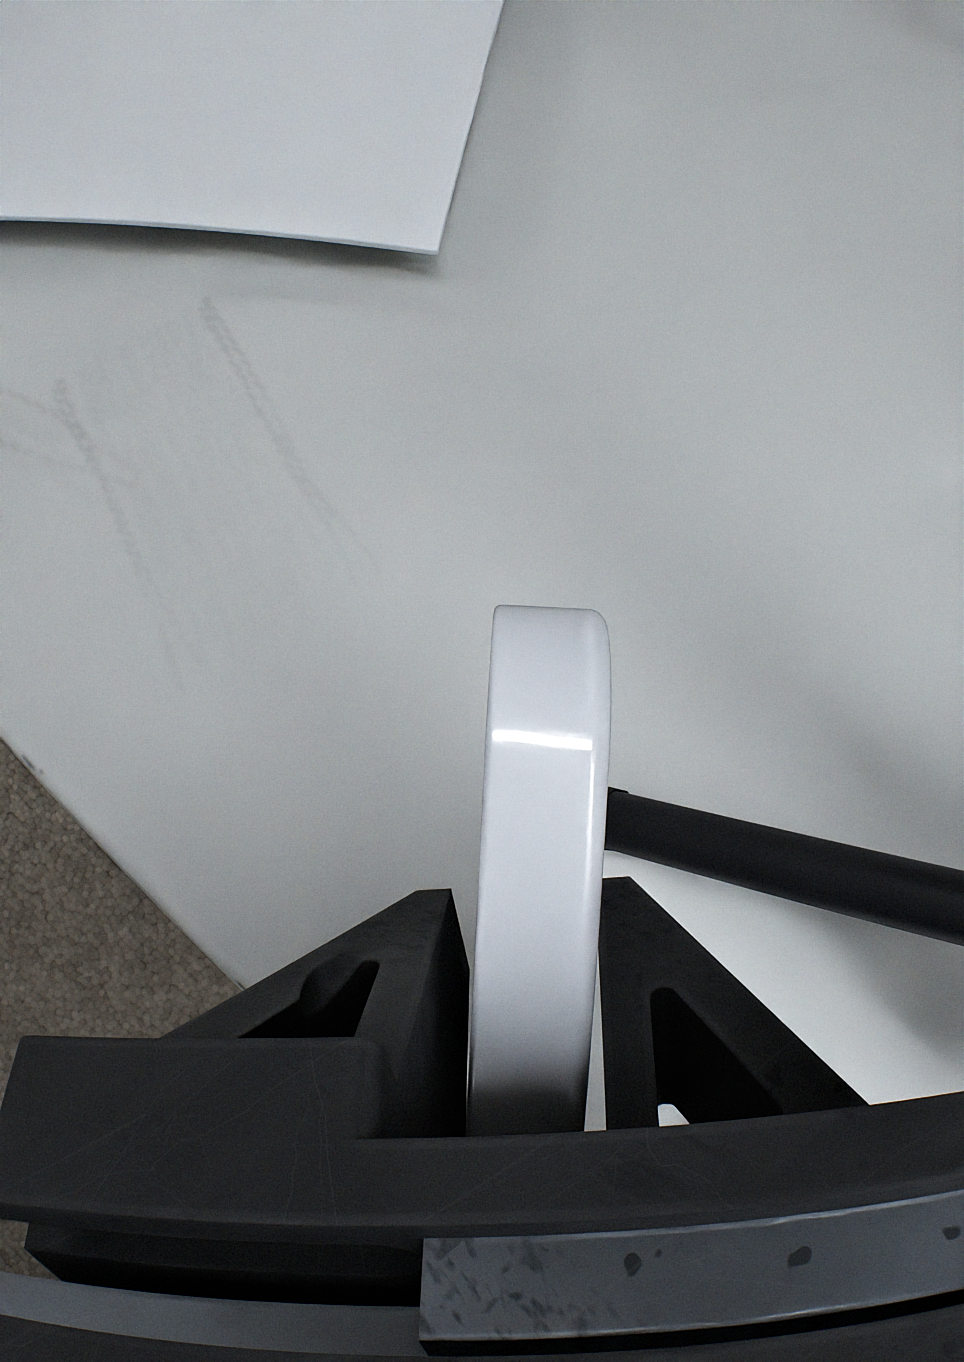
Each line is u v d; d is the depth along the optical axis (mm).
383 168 282
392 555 278
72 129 288
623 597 276
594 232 301
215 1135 81
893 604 275
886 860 194
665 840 229
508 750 115
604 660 119
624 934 123
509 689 116
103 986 970
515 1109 115
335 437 286
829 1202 71
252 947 256
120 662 272
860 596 275
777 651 272
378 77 291
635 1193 73
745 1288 69
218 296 297
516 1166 76
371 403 288
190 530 280
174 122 288
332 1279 82
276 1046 87
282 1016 105
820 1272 69
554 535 279
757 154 309
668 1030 122
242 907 258
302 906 258
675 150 309
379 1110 83
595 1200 74
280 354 292
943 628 273
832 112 314
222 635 274
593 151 309
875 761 266
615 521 280
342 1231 75
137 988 970
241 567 278
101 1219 77
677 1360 64
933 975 253
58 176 284
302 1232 76
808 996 252
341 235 277
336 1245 83
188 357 292
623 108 313
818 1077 105
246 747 267
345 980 114
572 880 115
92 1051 88
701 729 268
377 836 262
